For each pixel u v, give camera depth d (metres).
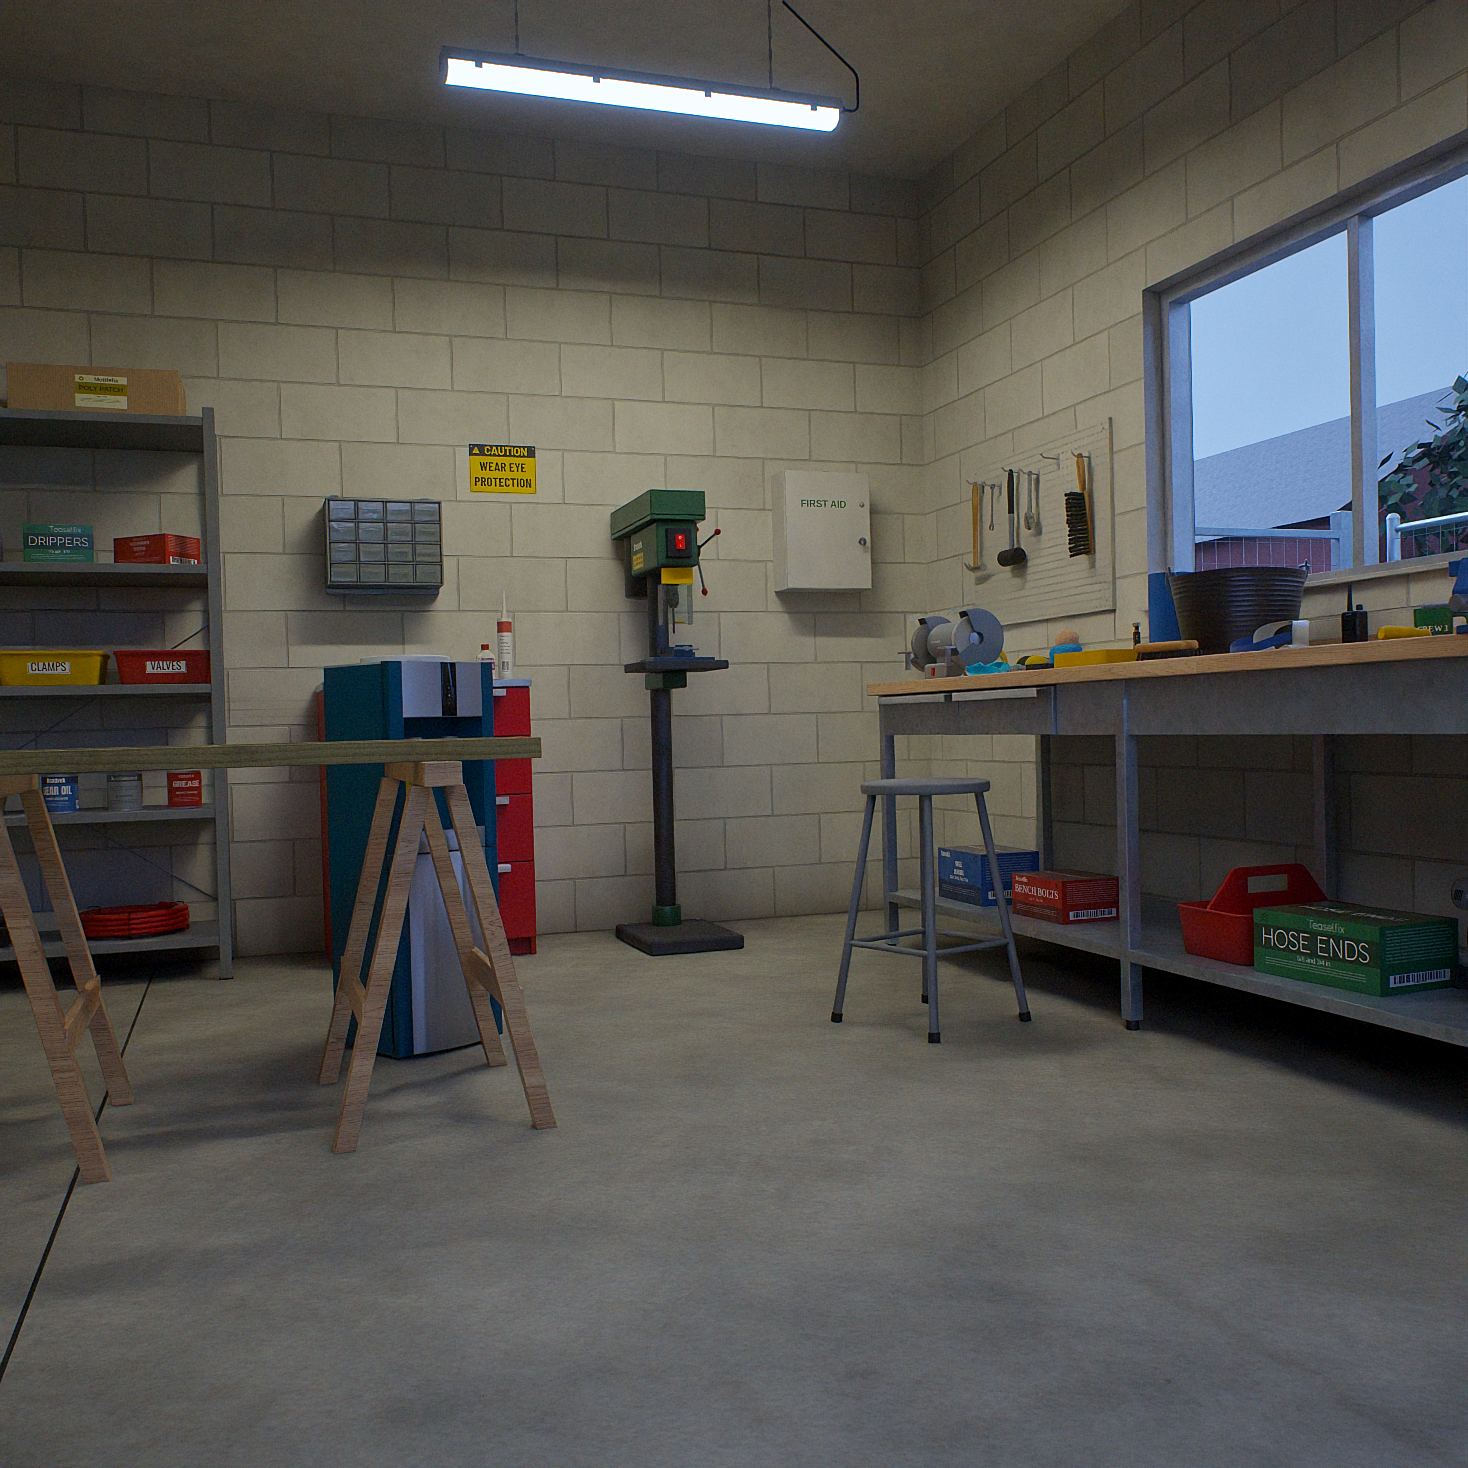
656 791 5.107
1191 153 4.144
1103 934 3.679
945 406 5.620
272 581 4.968
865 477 5.559
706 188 5.489
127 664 4.450
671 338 5.447
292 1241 2.151
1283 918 3.018
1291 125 3.753
